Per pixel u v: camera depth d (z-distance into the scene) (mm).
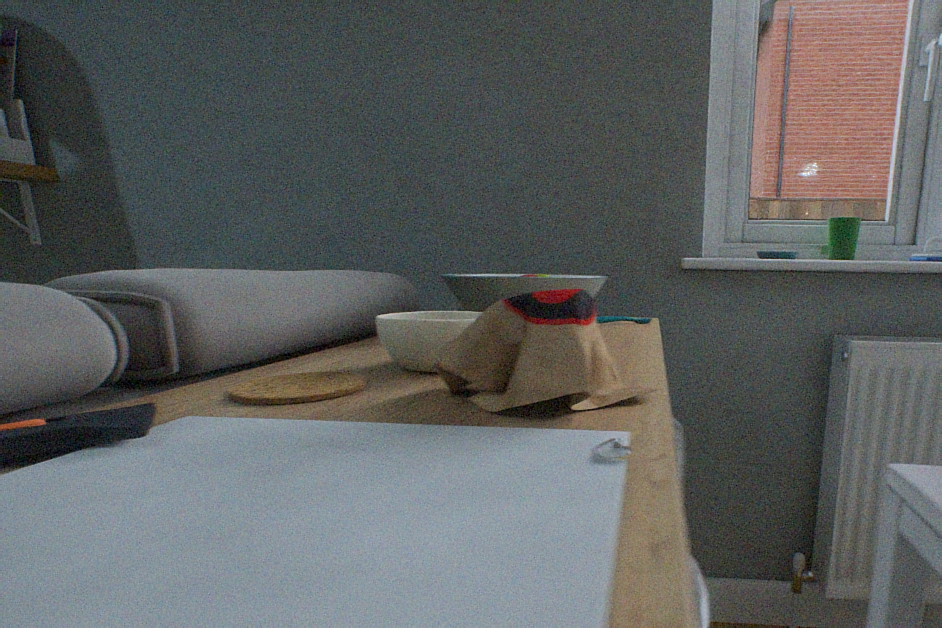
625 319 976
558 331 371
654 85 1149
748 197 1367
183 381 538
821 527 1242
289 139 1233
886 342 1090
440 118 1198
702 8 1112
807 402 1260
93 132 1266
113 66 1232
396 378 498
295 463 273
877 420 1123
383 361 583
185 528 205
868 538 1186
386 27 1168
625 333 847
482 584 172
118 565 181
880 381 1107
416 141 1212
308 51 1191
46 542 195
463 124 1196
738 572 1361
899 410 1124
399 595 165
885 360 1098
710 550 1355
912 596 396
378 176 1234
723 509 1330
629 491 255
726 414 1282
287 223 1273
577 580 174
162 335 469
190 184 1273
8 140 1205
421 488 244
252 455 283
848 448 1149
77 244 1325
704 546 1354
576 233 1225
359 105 1206
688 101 1150
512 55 1159
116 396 473
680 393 1280
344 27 1175
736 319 1235
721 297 1228
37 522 210
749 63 1294
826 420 1230
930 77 1225
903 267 1140
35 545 193
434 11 1154
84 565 181
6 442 275
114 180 1285
